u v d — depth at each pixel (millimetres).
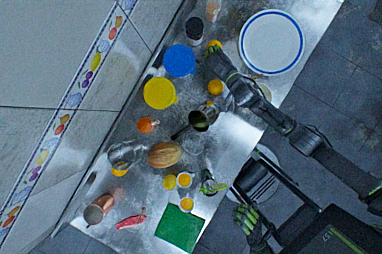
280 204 1725
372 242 461
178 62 741
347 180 558
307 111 1687
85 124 557
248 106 610
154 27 630
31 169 439
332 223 571
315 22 802
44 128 404
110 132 736
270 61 806
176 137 802
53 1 275
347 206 1715
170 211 837
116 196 848
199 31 703
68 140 519
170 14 695
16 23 247
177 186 841
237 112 823
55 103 393
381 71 1662
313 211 842
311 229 609
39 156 440
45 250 1783
